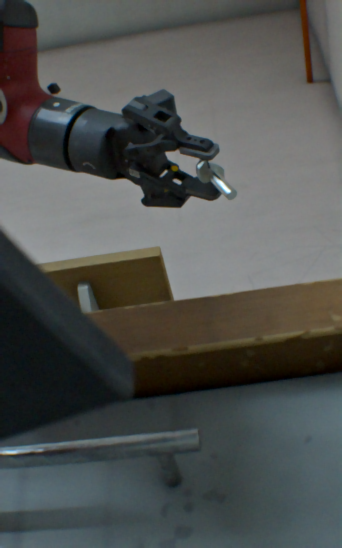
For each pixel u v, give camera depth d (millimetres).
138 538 388
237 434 422
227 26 1928
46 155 882
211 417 432
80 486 415
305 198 1434
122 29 1970
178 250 1397
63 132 858
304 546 370
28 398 178
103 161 846
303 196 1439
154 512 397
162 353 432
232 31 1906
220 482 403
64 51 1984
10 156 914
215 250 1381
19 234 1504
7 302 154
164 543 384
